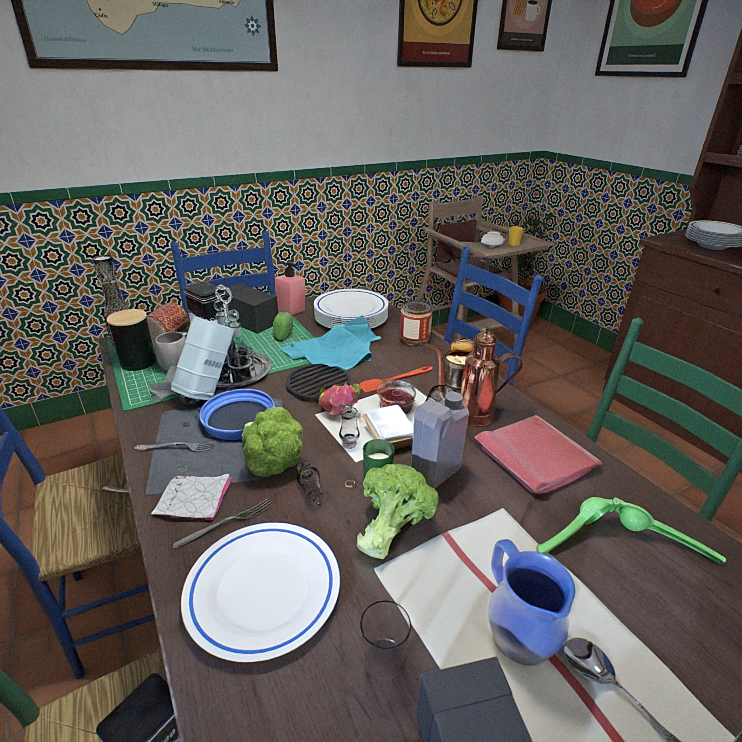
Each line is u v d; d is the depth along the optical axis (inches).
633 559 35.92
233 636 30.09
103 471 60.03
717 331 83.67
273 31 85.04
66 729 36.64
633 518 36.90
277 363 59.00
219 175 91.92
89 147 80.39
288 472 43.19
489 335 45.68
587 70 111.69
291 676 28.72
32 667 57.49
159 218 89.89
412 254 121.25
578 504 40.43
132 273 91.87
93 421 97.46
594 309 125.03
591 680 28.36
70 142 78.89
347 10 89.86
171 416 49.92
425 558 35.73
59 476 59.21
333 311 67.55
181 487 41.04
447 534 37.61
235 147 91.09
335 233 108.50
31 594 65.43
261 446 40.21
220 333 50.11
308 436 47.51
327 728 26.47
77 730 36.59
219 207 94.12
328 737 26.12
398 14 94.52
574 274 127.72
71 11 71.79
